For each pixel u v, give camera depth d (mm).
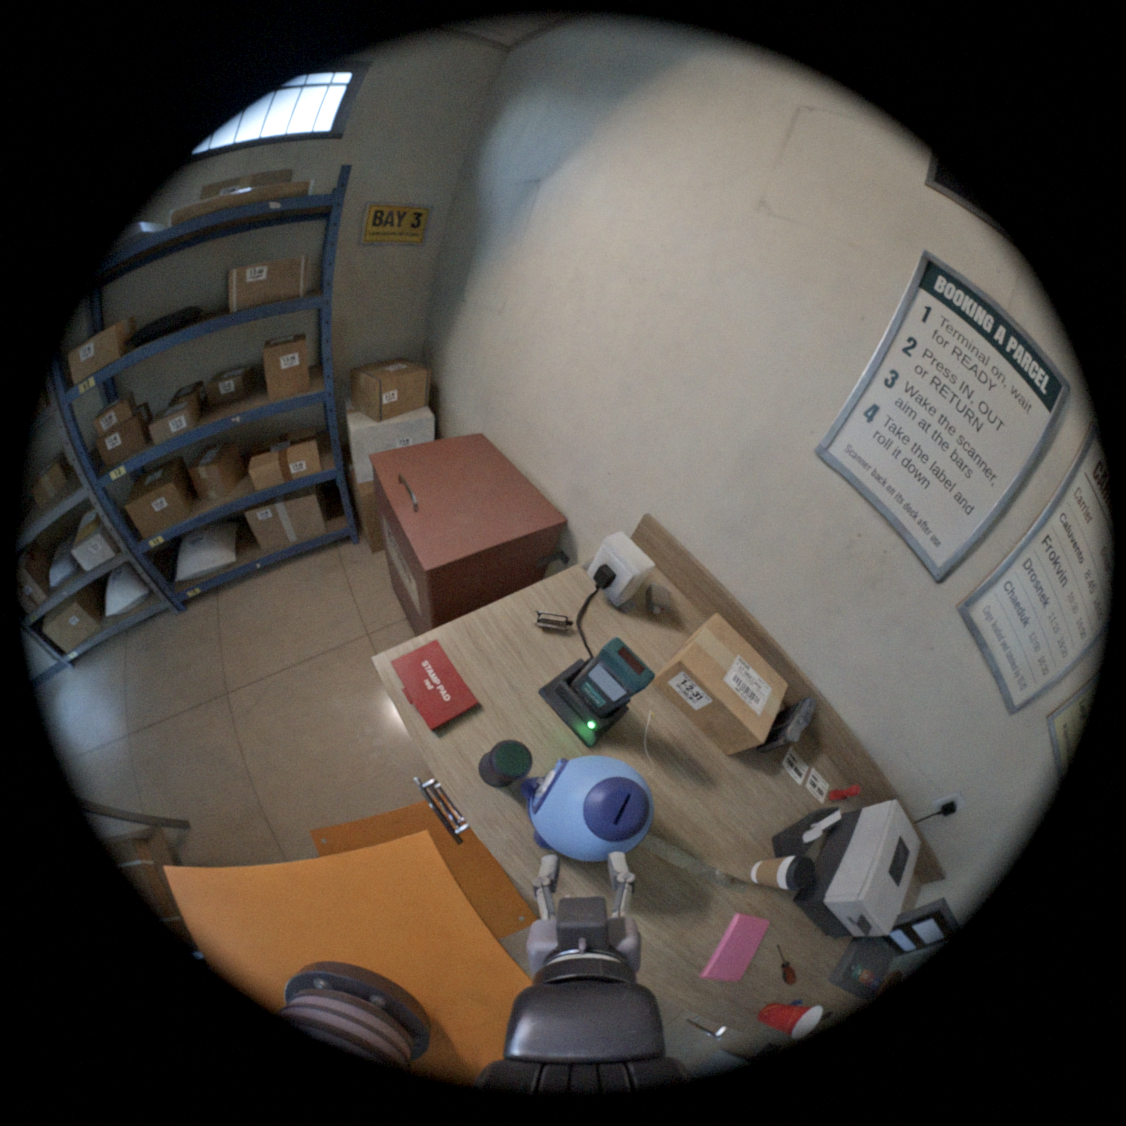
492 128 500
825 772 472
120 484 532
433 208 846
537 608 601
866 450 360
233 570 1080
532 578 1104
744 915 249
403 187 680
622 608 651
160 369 482
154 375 469
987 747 175
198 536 933
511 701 468
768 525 555
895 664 387
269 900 129
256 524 1110
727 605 644
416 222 868
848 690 478
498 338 975
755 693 471
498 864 804
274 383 788
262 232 453
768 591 592
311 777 796
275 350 706
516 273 792
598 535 940
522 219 671
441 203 847
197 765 547
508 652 524
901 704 375
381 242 857
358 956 127
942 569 288
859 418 351
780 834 352
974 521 227
